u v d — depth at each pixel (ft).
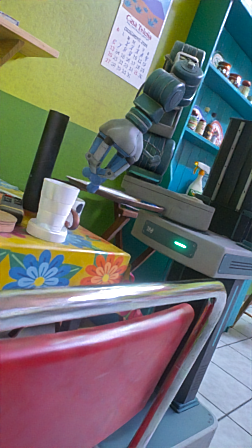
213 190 3.767
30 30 4.360
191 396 3.793
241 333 9.361
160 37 5.832
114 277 2.476
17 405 0.801
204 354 3.640
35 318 0.627
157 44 5.825
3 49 3.956
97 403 1.085
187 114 6.014
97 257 2.292
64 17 4.598
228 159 3.677
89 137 5.544
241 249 2.923
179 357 1.509
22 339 0.789
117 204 6.008
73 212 2.467
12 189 3.505
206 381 6.207
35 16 4.342
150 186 3.222
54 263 2.055
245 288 8.656
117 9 5.095
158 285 0.976
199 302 3.677
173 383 1.510
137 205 4.687
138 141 2.518
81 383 0.949
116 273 2.479
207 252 2.702
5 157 4.707
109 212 6.443
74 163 5.520
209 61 5.885
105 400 1.119
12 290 0.619
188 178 7.691
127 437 3.059
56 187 2.055
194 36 6.125
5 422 0.802
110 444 2.914
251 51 7.347
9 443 0.851
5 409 0.780
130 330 1.053
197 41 6.068
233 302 3.672
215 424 3.687
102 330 0.973
